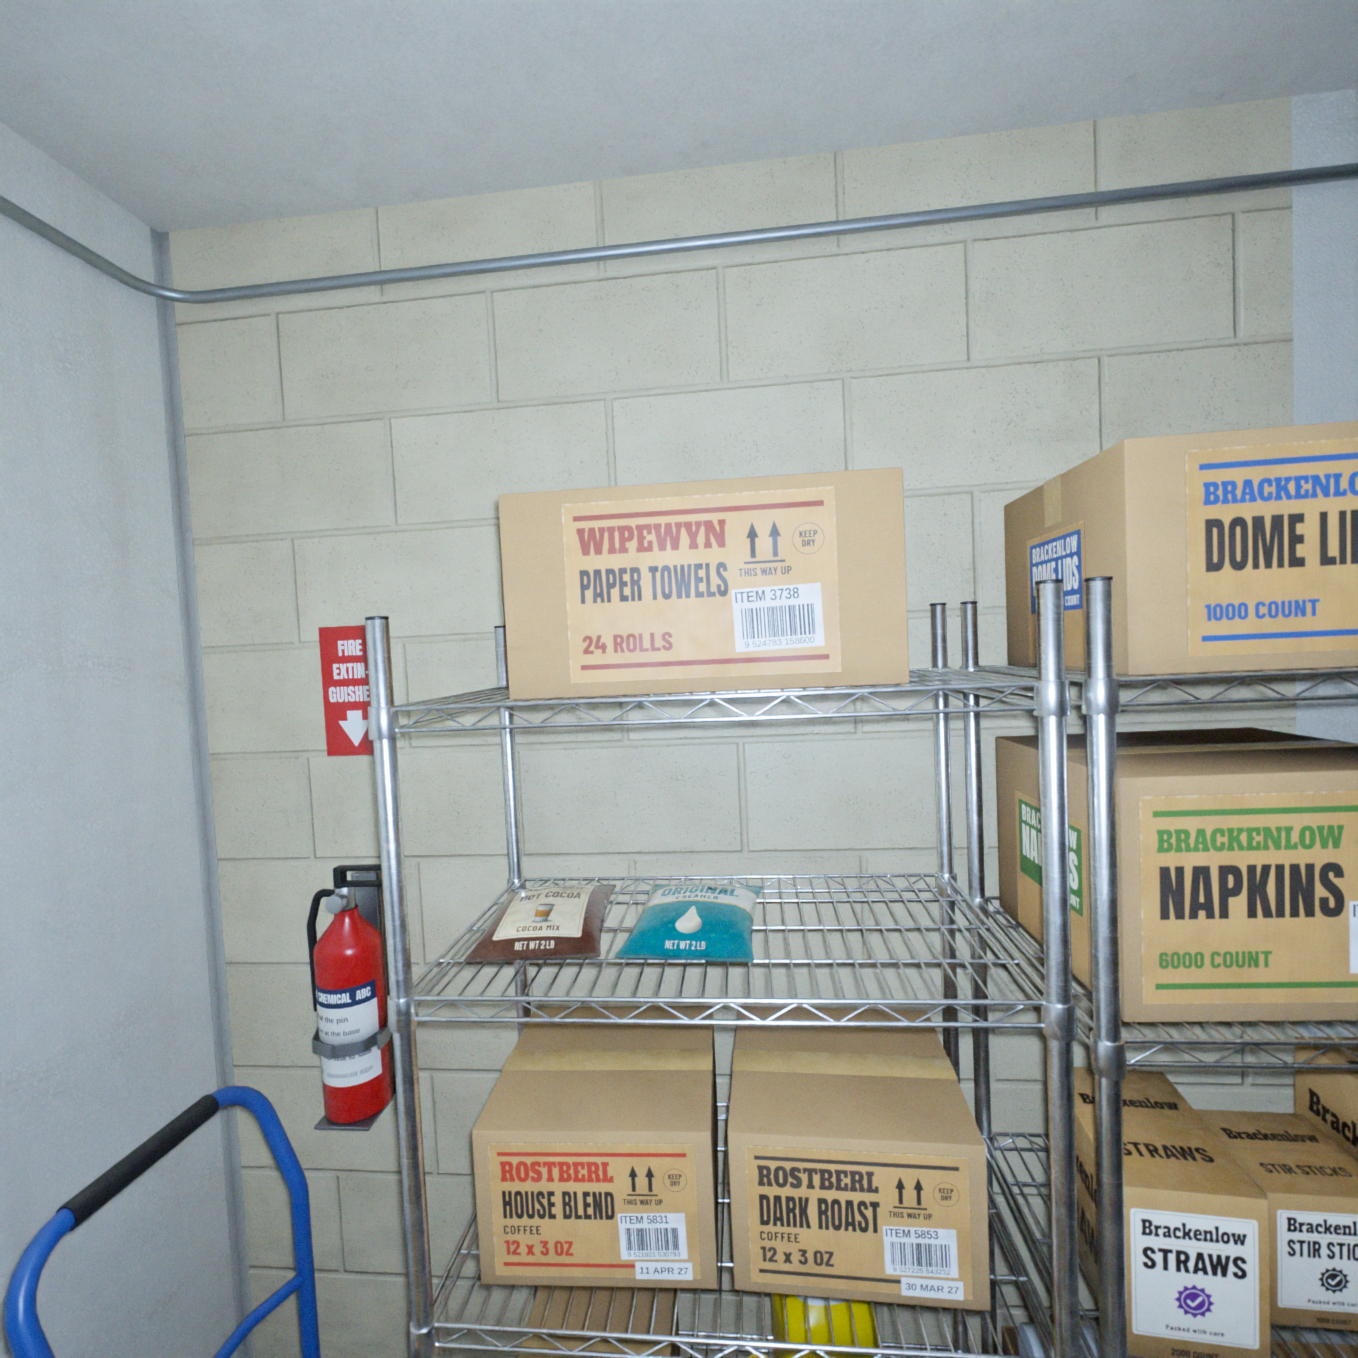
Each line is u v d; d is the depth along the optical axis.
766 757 1.211
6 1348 0.946
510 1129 0.868
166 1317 1.199
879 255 1.150
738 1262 0.850
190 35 0.884
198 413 1.290
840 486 0.771
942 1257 0.815
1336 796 0.731
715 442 1.193
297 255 1.255
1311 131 1.075
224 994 1.340
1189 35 0.955
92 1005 1.089
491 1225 0.872
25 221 1.019
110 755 1.138
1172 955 0.751
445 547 1.253
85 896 1.085
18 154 1.031
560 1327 1.094
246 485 1.287
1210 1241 0.770
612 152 1.127
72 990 1.059
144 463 1.228
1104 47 0.968
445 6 0.861
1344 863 0.734
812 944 1.218
